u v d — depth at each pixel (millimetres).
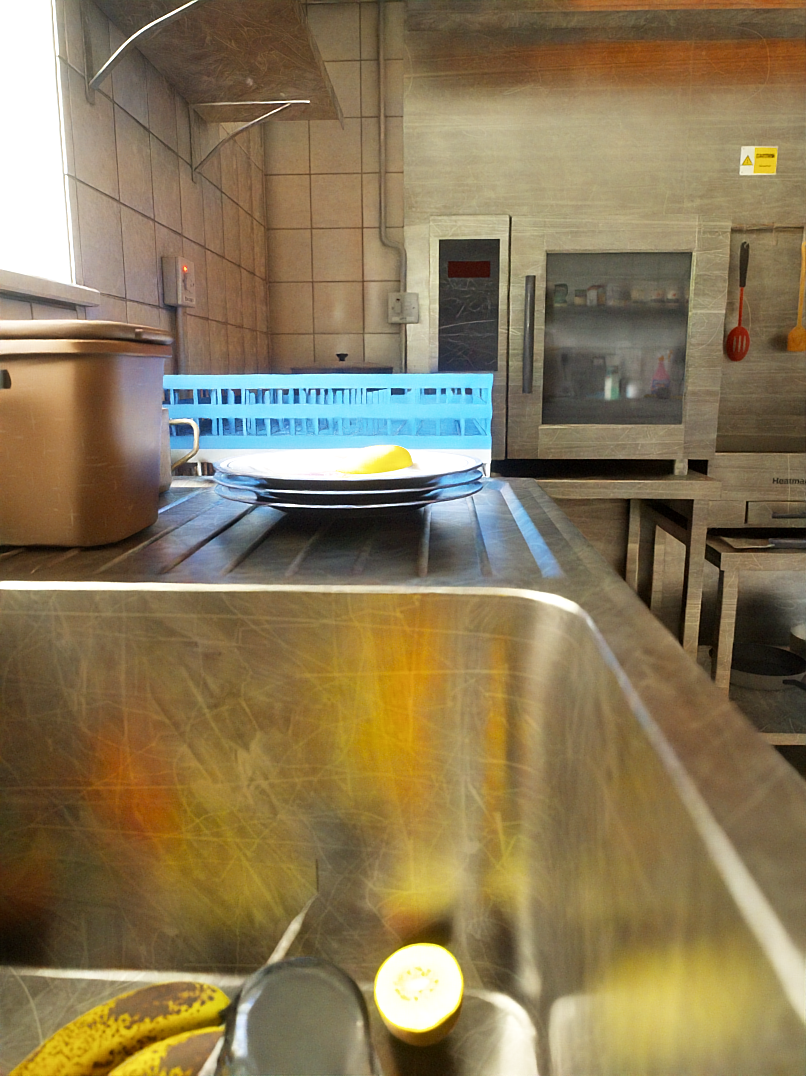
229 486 690
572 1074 372
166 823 496
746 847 206
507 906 485
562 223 1590
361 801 486
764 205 2139
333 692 476
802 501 1814
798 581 2346
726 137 2110
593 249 1597
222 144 1545
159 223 1381
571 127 2126
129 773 492
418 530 666
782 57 2062
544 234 1596
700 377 1636
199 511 748
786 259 2165
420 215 2193
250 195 2026
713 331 1616
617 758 320
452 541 621
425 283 2229
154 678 481
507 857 481
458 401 1490
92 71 1095
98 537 597
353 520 713
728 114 2098
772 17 2003
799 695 1988
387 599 465
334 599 467
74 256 1057
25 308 933
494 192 2170
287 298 2260
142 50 1267
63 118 1020
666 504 2128
